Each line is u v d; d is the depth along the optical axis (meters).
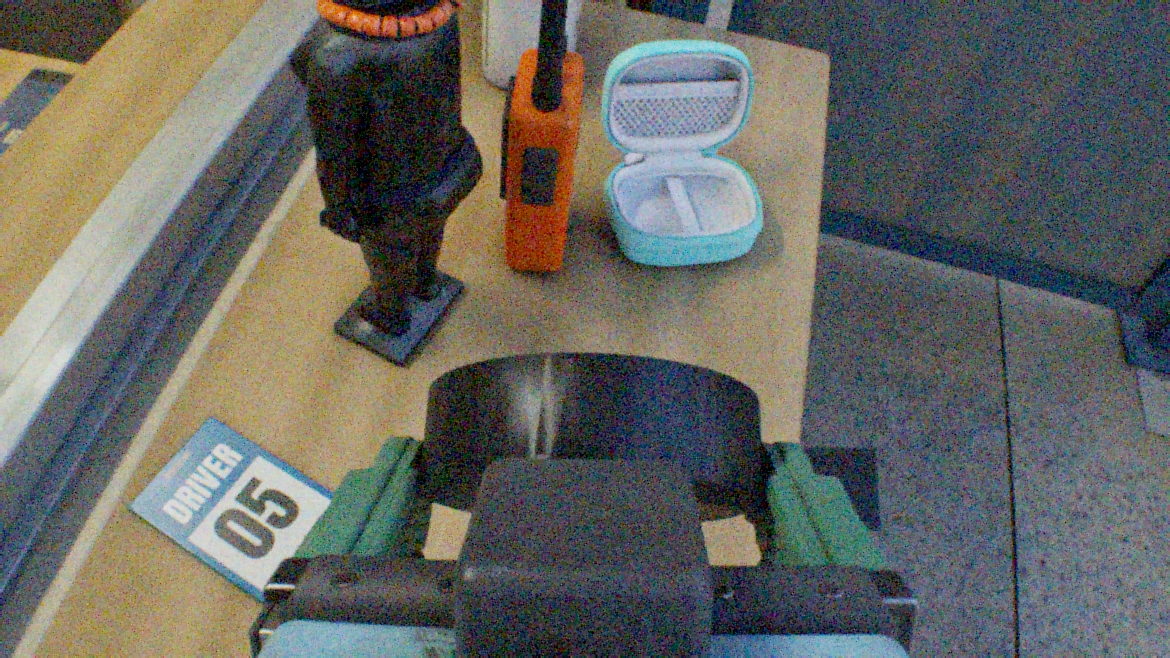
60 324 0.385
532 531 0.111
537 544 0.108
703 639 0.103
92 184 0.495
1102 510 1.544
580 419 0.180
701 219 0.504
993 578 1.453
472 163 0.358
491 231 0.493
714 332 0.460
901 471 1.574
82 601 0.352
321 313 0.452
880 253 1.903
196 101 0.533
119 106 0.538
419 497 0.216
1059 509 1.541
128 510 0.379
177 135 0.514
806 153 0.552
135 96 0.544
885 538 1.491
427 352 0.441
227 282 0.459
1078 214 1.642
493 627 0.104
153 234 0.421
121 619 0.349
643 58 0.457
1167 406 1.695
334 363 0.434
